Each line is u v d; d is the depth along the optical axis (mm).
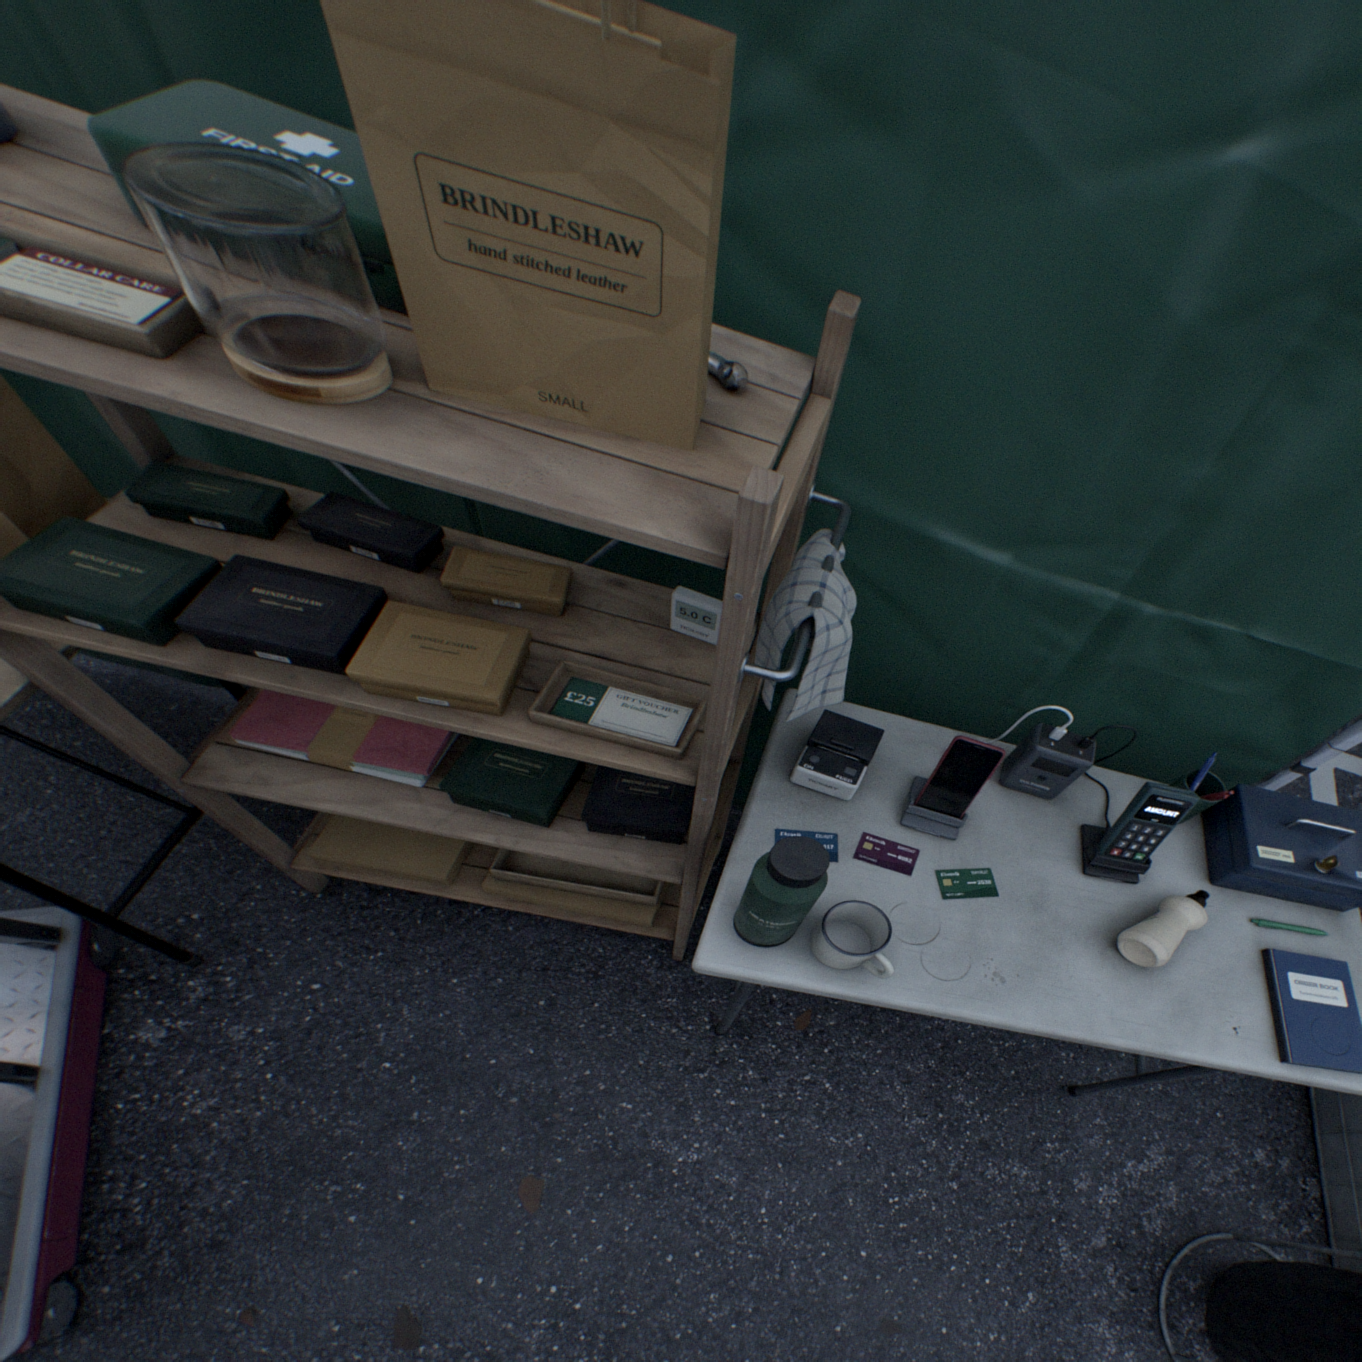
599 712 826
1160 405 774
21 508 782
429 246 428
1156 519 901
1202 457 822
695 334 473
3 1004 1133
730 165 637
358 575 837
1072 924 1033
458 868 1402
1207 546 922
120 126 465
